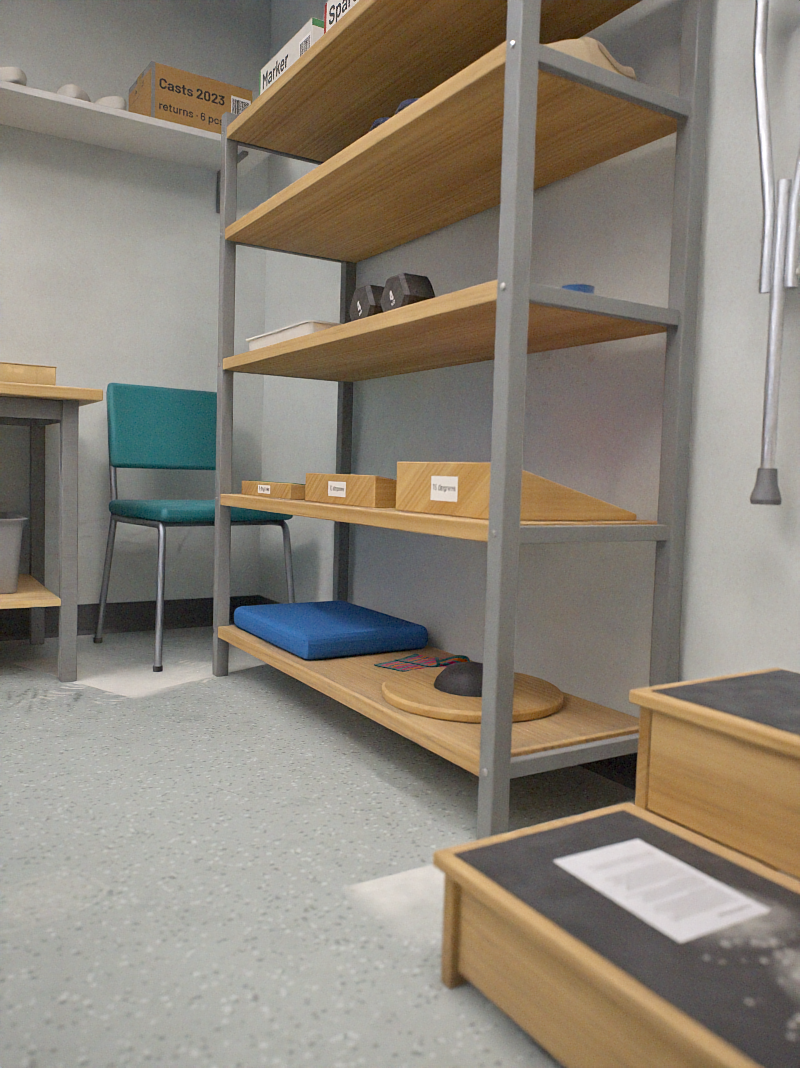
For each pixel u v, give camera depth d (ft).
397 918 3.543
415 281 5.251
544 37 5.406
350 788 4.980
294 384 9.350
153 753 5.480
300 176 9.178
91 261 8.994
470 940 3.001
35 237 8.692
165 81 8.426
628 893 2.795
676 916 2.657
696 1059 2.089
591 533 4.382
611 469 5.295
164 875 3.853
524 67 3.915
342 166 5.443
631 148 5.002
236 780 5.051
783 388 4.282
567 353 5.627
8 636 8.803
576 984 2.541
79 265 8.934
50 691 6.887
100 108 8.077
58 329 8.869
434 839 4.320
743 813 3.146
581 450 5.521
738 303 4.503
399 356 6.163
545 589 5.831
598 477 5.392
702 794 3.303
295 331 6.477
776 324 4.104
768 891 2.844
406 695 5.097
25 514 8.826
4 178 8.505
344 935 3.400
